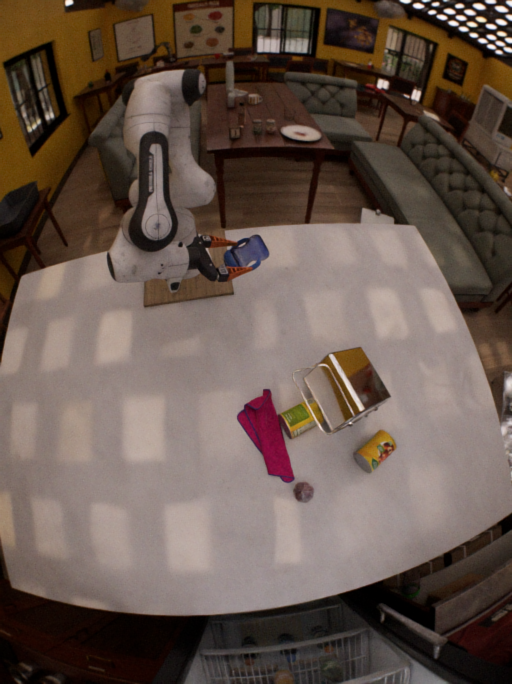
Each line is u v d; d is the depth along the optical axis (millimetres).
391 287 1122
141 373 960
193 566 729
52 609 943
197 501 809
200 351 995
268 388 950
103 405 912
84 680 425
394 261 1180
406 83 3061
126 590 678
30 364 959
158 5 2127
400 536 763
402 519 785
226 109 1963
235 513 799
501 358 1944
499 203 1516
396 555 738
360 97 4136
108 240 2305
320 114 2652
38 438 852
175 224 589
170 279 731
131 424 892
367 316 1064
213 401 930
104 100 3330
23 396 908
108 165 1896
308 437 892
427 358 1003
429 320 1069
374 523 784
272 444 870
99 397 922
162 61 2900
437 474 839
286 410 874
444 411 925
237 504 810
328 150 1702
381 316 1066
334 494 824
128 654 683
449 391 954
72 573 678
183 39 3002
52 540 716
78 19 1401
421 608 663
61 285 1104
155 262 671
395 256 1193
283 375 968
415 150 2213
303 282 1114
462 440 882
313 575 723
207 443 879
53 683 328
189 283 1085
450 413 921
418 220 1919
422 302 1101
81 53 2012
